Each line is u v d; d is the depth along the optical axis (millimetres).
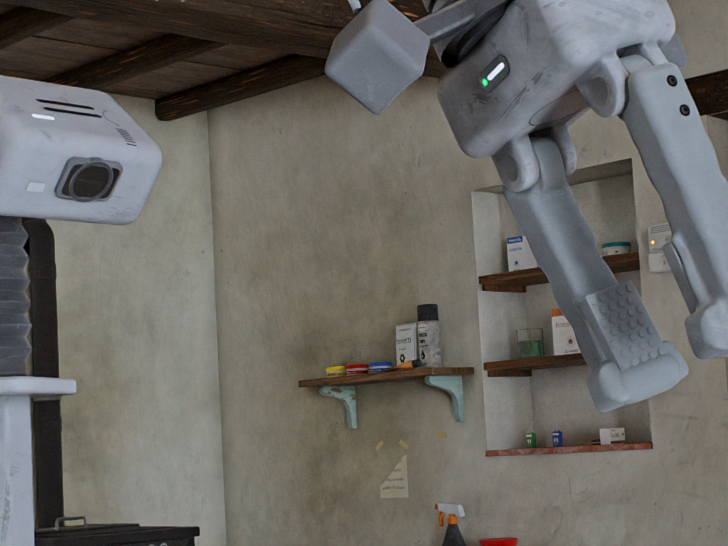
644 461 4325
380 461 5058
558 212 575
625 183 4675
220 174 5688
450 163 4881
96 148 765
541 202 574
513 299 4898
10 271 809
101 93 820
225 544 5593
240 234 5597
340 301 5213
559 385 4829
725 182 508
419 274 4961
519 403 4863
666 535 4265
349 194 5202
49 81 5193
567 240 571
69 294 5259
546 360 4591
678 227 509
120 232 5430
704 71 4226
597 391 556
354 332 5160
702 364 4200
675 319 4267
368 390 5106
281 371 5415
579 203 4796
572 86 532
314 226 5319
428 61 4305
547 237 572
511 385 4847
